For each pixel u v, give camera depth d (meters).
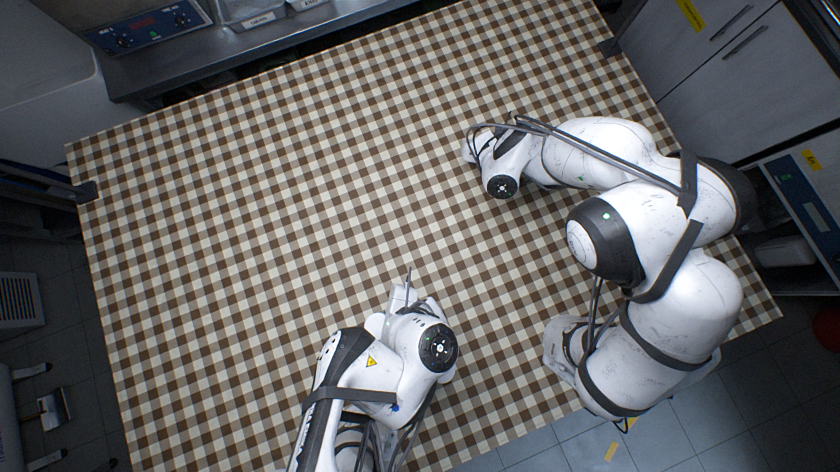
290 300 0.964
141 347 0.943
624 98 1.078
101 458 1.683
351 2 1.158
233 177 1.039
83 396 1.741
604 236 0.393
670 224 0.384
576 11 1.143
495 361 0.926
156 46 1.132
